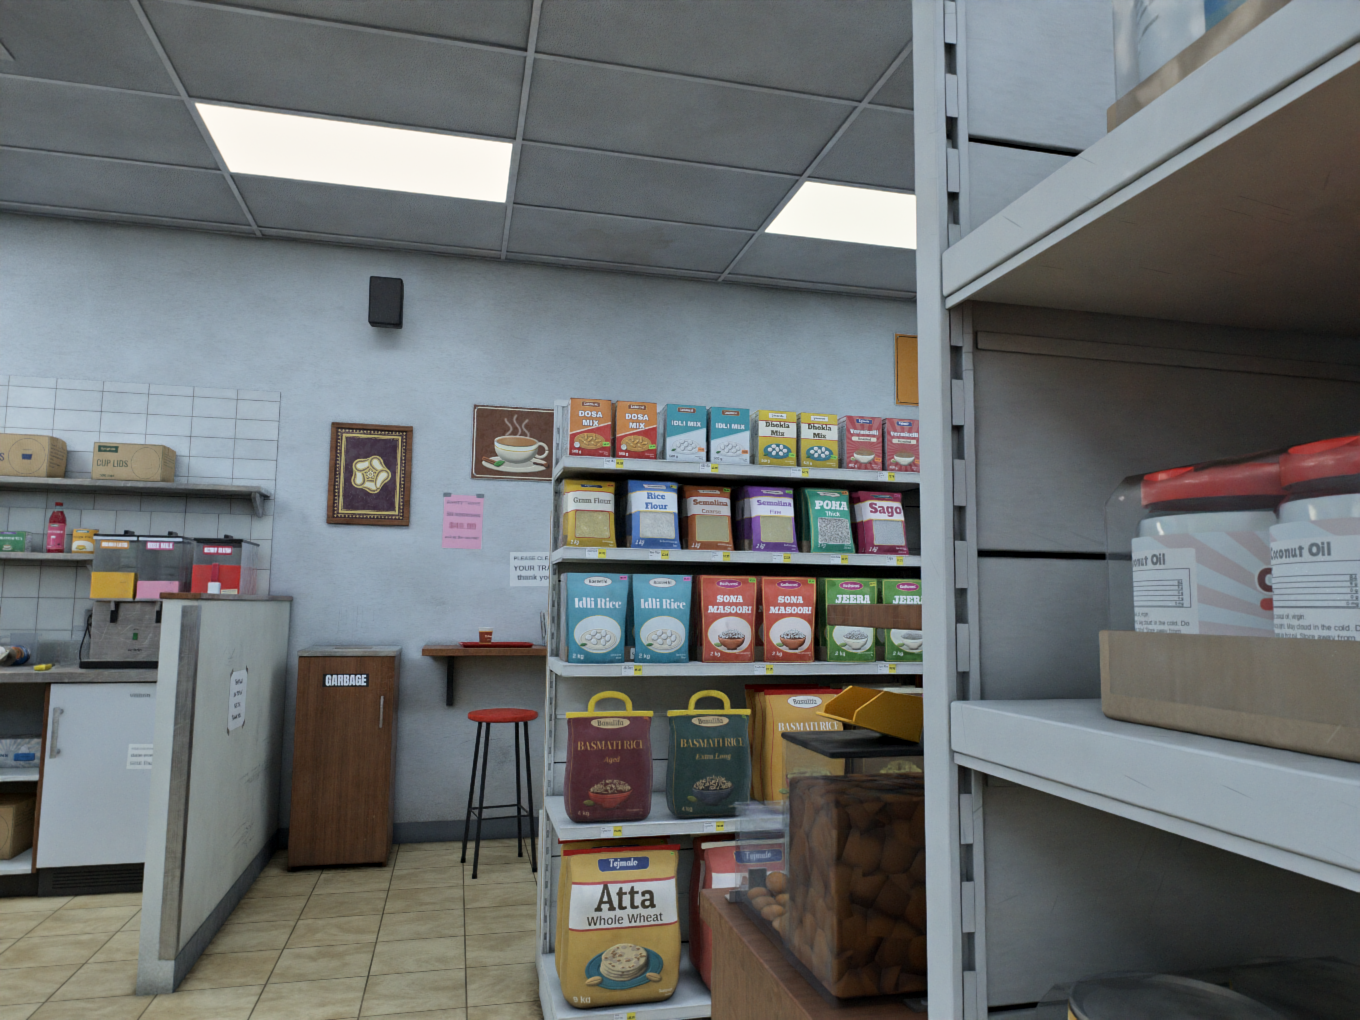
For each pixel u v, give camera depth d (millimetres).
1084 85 634
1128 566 605
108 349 4491
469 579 4797
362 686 4213
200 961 3061
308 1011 2696
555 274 5068
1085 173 448
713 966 1070
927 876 570
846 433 2926
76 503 4389
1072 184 458
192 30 3021
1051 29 632
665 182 4061
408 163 3902
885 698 833
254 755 3869
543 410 4969
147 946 2809
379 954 3139
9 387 4369
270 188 4171
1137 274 536
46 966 3006
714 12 2893
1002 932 558
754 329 5320
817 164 3889
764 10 2882
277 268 4718
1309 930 611
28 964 3021
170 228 4611
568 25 2972
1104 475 607
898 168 3912
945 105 598
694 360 5214
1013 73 621
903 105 3426
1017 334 600
